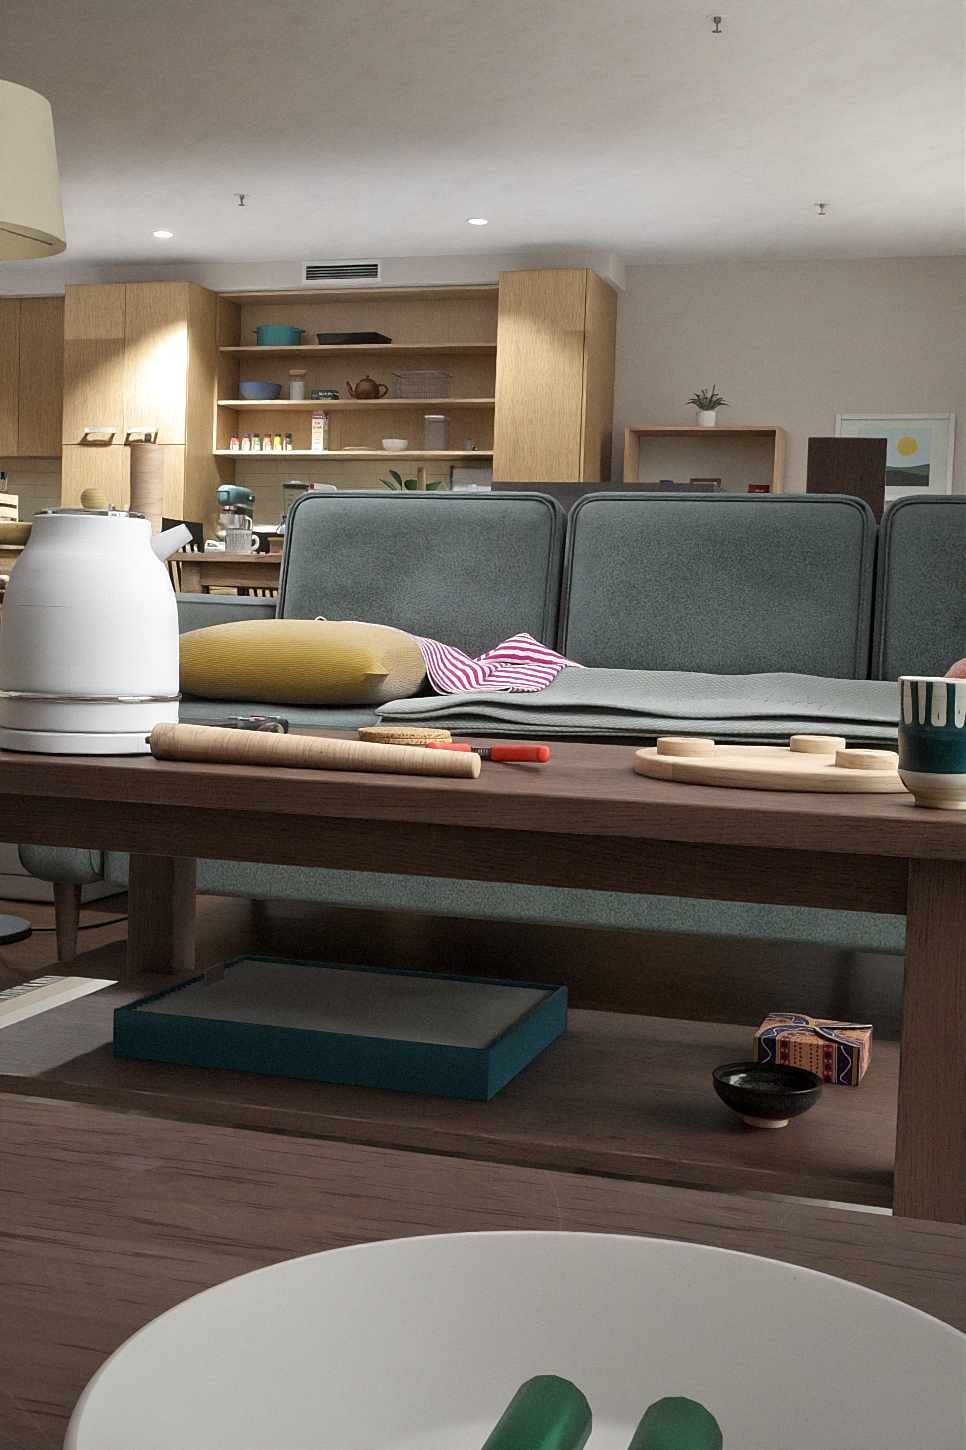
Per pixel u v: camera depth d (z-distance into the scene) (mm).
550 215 7896
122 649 1489
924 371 8521
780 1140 1380
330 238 8530
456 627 2993
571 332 8396
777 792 1368
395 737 1748
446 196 7604
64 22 5498
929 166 6860
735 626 2847
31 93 2711
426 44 5595
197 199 7810
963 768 1261
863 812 1238
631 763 1606
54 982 2490
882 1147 1370
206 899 3279
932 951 1237
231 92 6182
